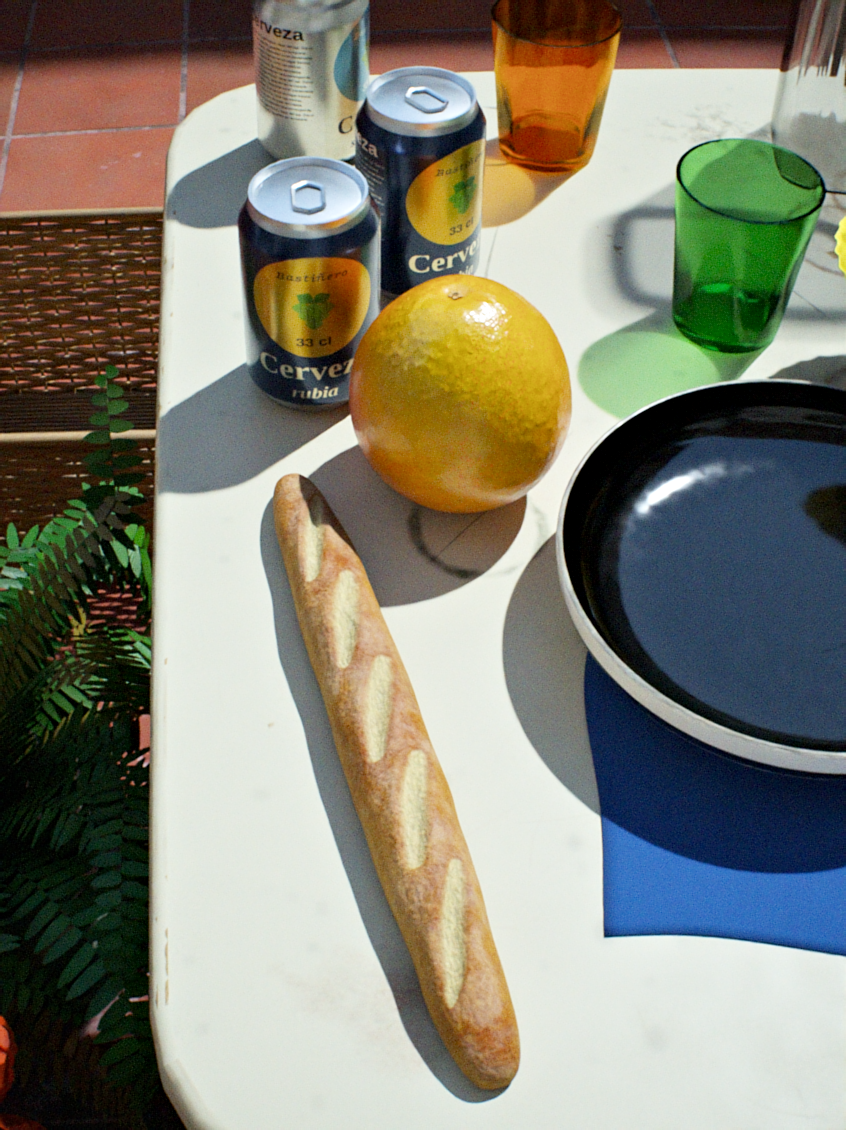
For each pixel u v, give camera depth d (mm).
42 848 1090
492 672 678
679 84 1010
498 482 692
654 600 690
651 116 981
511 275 864
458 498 698
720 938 592
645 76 1015
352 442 771
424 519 738
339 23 854
